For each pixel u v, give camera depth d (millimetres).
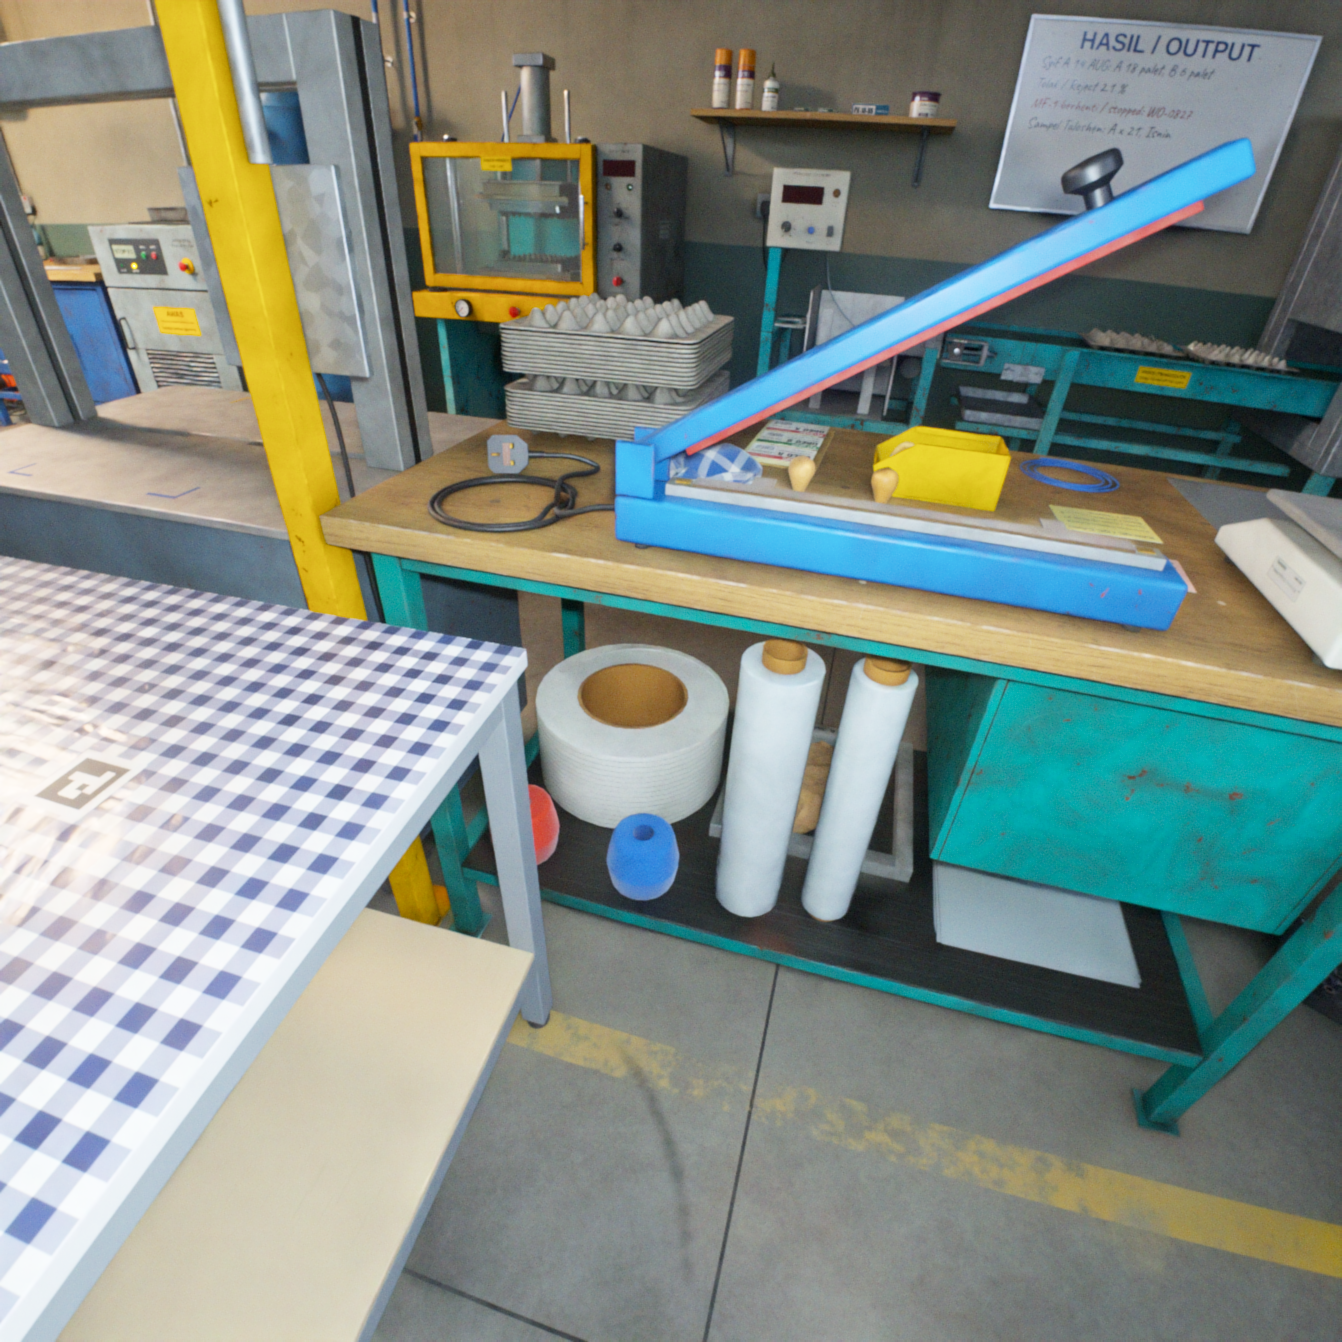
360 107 844
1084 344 2399
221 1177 767
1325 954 803
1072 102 2363
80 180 3549
